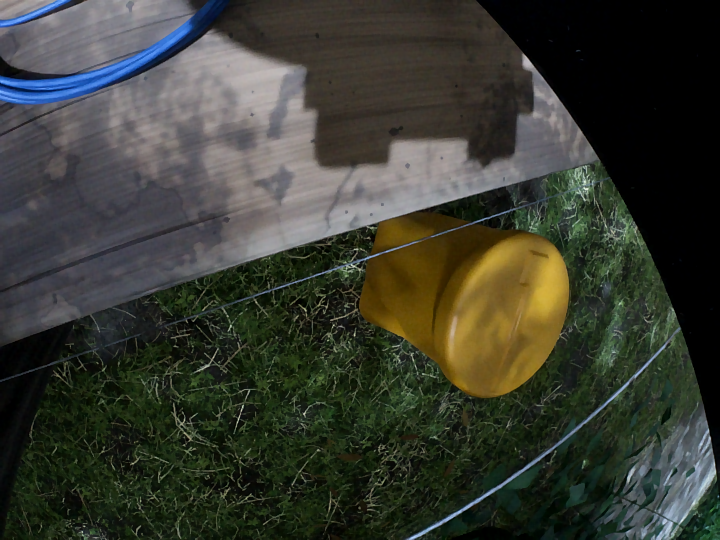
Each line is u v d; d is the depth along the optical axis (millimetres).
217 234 111
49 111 83
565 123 153
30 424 353
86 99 87
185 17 92
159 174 101
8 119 78
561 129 153
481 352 802
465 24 124
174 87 97
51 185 89
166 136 99
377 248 1070
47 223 91
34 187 87
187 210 106
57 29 77
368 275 1083
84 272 98
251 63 103
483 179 142
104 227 98
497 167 143
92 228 97
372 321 1085
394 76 120
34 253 90
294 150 114
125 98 92
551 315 870
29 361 410
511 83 137
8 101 74
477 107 134
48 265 93
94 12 81
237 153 108
